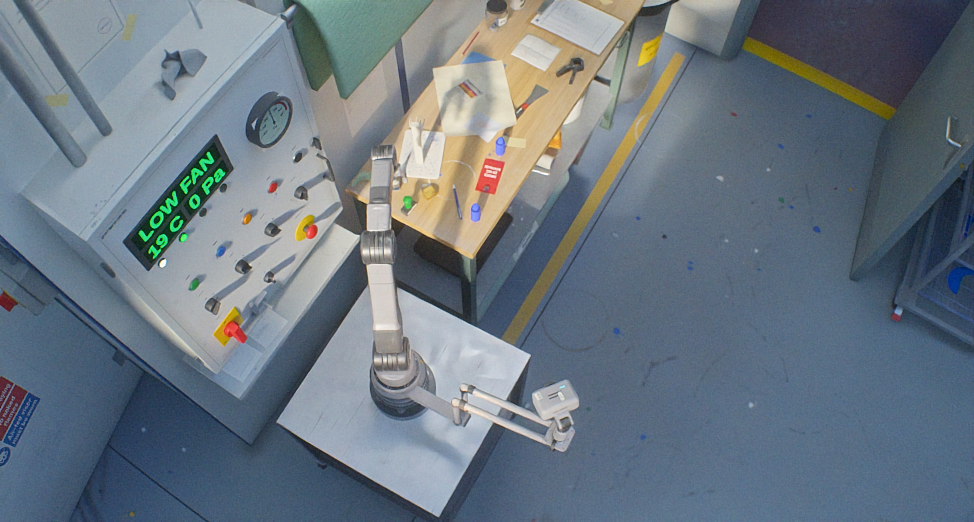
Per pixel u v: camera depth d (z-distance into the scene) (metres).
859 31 3.983
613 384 3.031
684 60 3.840
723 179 3.493
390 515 2.786
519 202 3.129
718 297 3.209
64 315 2.398
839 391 3.000
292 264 2.037
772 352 3.088
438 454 2.216
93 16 1.257
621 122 3.644
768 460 2.871
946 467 2.824
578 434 2.935
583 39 2.732
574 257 3.300
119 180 1.296
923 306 3.178
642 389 3.020
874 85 3.791
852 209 3.420
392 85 2.551
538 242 3.335
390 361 1.961
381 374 2.031
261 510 2.786
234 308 1.848
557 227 3.370
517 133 2.535
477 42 2.729
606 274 3.262
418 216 2.385
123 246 1.344
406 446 2.227
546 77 2.650
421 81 2.749
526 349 3.103
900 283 3.090
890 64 3.870
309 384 2.315
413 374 2.082
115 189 1.287
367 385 2.316
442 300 2.924
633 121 3.647
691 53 3.864
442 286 2.952
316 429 2.249
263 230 1.807
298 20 1.831
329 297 2.944
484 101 2.597
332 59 1.872
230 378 2.102
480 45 2.722
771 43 3.913
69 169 1.309
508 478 2.855
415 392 2.107
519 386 2.576
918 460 2.845
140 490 2.807
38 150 1.288
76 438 2.652
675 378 3.040
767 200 3.440
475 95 2.609
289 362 2.882
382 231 1.779
